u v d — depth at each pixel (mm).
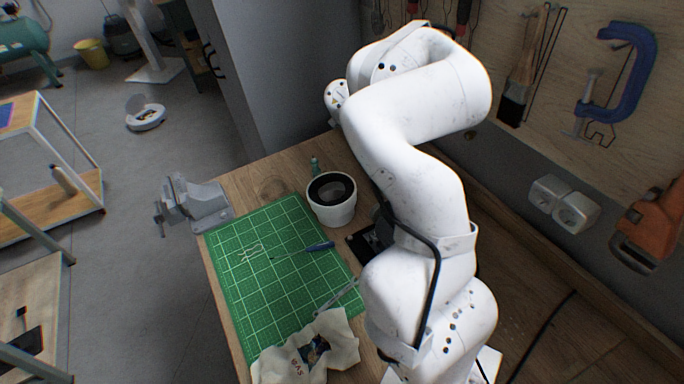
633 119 559
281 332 814
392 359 443
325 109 1370
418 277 406
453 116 399
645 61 474
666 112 515
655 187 537
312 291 877
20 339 1677
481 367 689
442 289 415
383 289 402
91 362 1756
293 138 1382
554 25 608
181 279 2031
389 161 372
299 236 998
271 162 1238
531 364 715
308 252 957
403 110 391
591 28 558
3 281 1980
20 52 3617
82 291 2050
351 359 750
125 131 3173
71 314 1954
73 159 2964
